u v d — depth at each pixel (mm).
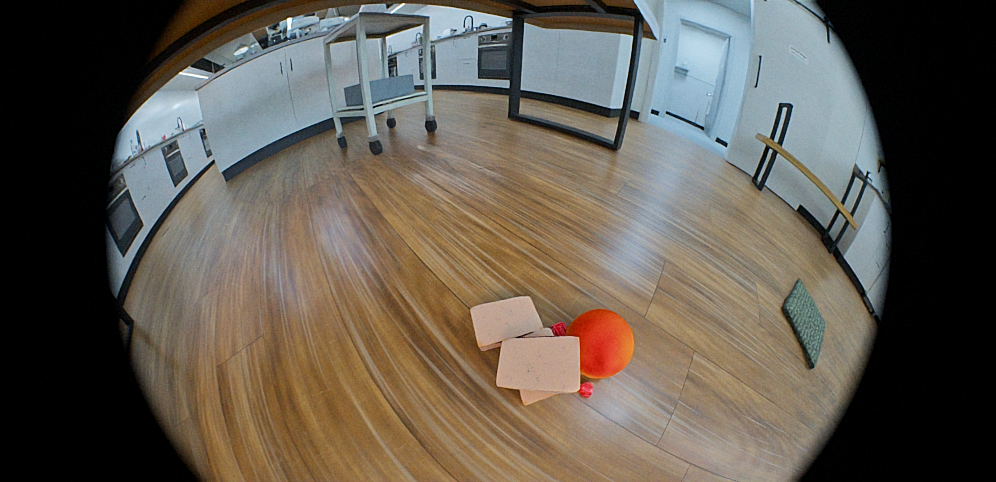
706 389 194
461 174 684
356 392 213
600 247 451
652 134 1515
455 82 2887
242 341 202
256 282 312
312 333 265
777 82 566
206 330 168
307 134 1287
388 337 287
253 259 360
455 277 383
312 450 123
